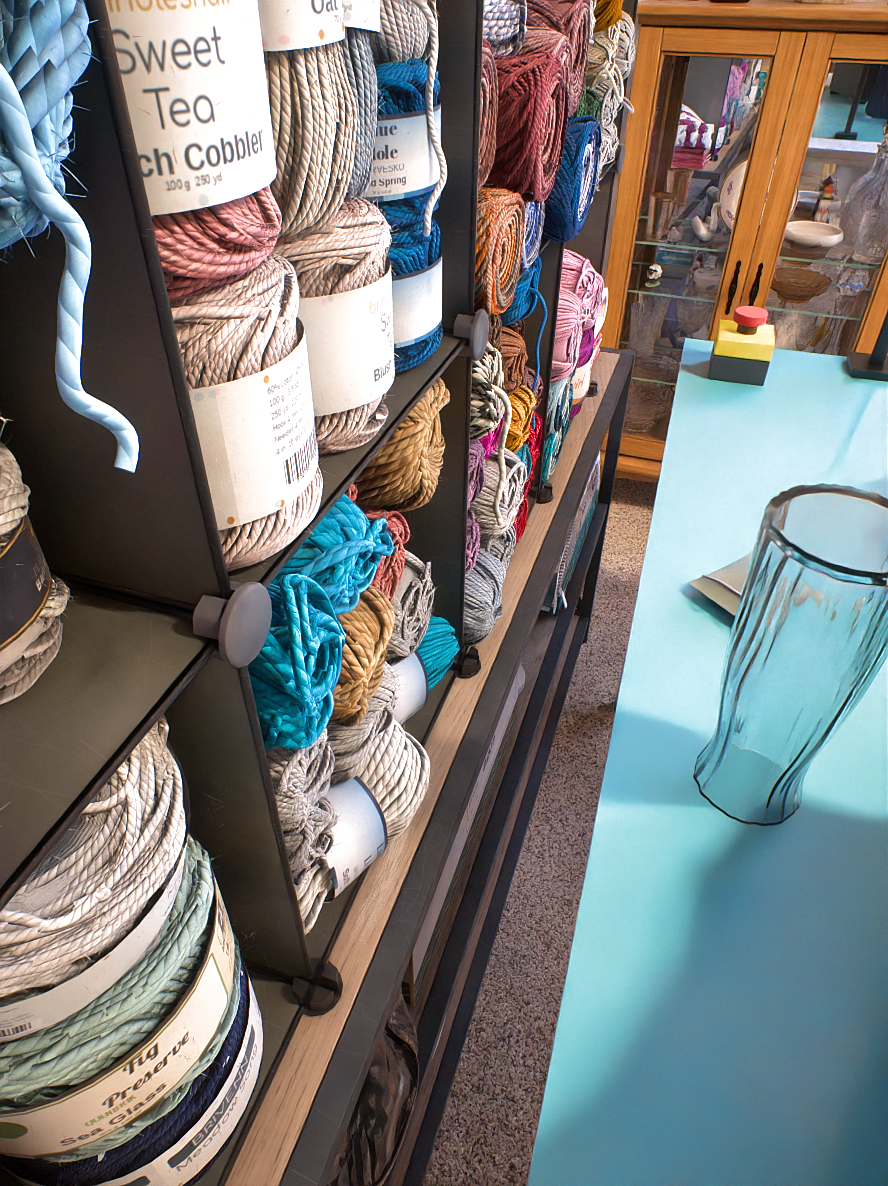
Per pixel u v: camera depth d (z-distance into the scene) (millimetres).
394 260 419
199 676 323
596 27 703
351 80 329
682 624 628
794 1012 398
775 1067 378
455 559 639
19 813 228
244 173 236
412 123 388
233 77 222
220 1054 380
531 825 1333
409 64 388
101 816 291
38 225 173
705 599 653
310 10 267
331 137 299
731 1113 363
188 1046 337
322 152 297
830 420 906
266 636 305
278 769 377
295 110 285
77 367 178
